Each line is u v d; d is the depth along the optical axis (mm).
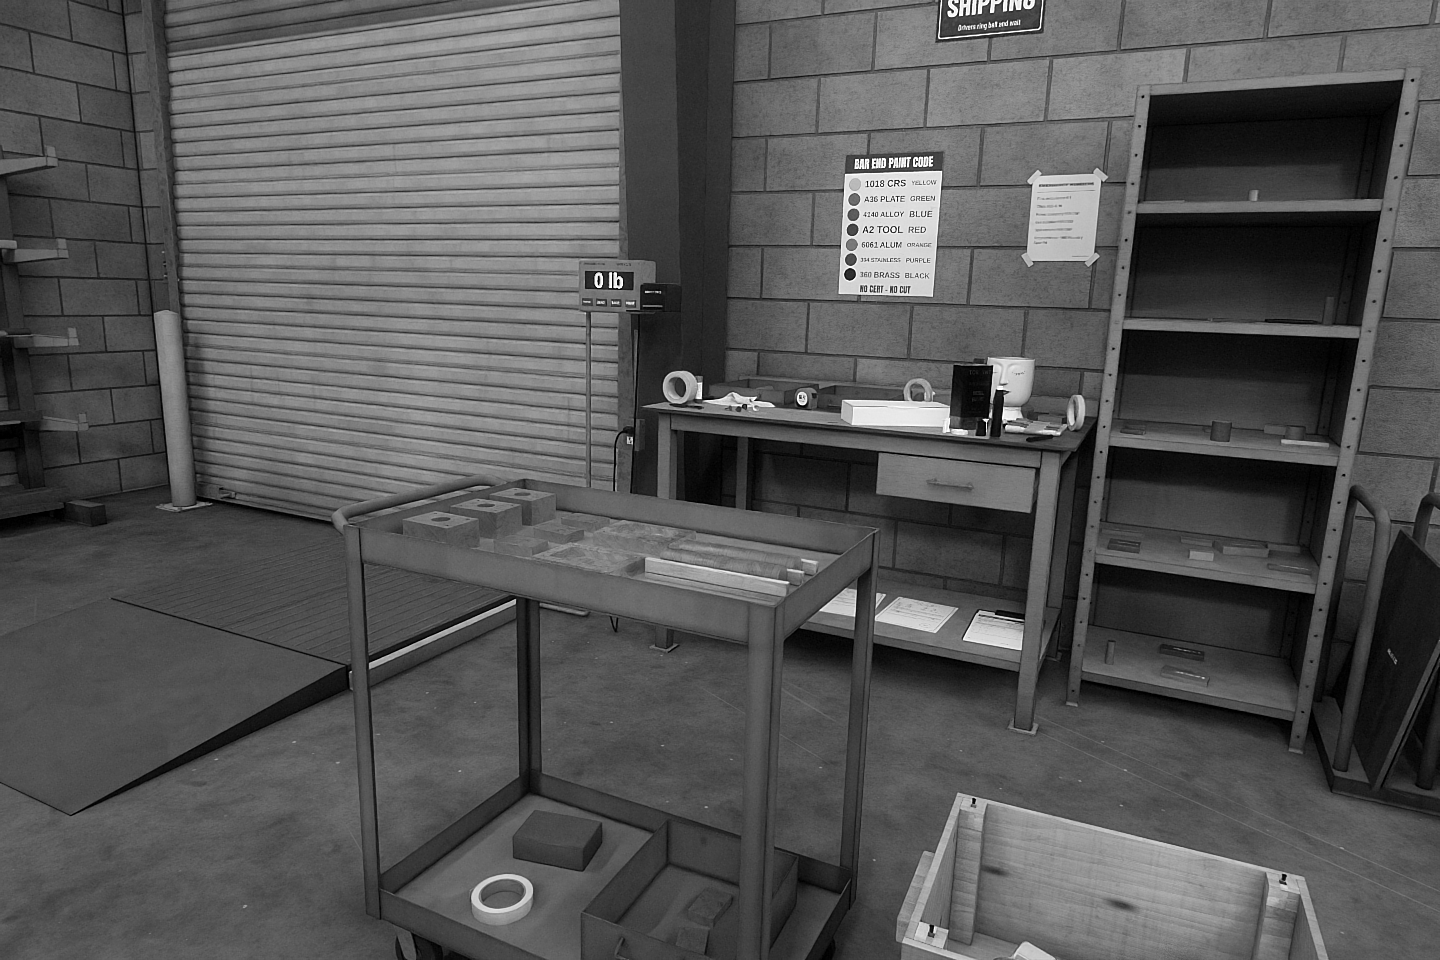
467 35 3914
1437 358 2649
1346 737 2353
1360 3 2589
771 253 3512
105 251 5000
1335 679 2907
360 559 1450
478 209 3998
